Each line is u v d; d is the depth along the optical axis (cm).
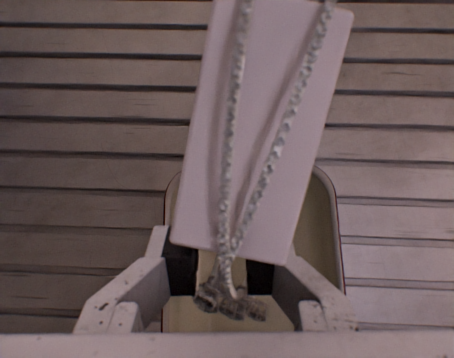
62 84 46.2
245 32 6.0
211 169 7.6
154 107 44.8
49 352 6.5
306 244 38.1
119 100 45.2
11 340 6.8
